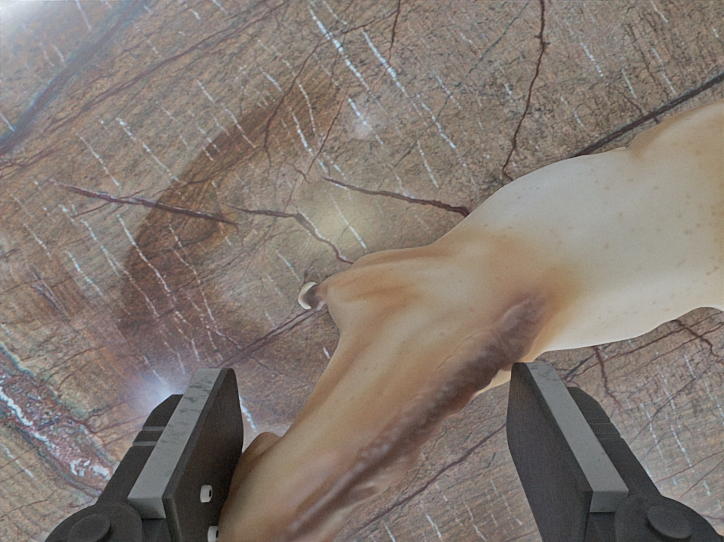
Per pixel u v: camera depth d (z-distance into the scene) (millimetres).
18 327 235
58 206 231
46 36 224
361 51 228
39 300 235
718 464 251
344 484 89
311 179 233
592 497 74
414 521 249
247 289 237
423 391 98
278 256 236
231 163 231
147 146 229
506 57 230
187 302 236
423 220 236
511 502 250
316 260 236
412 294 118
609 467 77
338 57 228
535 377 99
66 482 243
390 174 233
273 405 242
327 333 239
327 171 233
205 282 236
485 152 234
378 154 232
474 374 102
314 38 227
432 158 233
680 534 63
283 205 233
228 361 239
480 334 106
